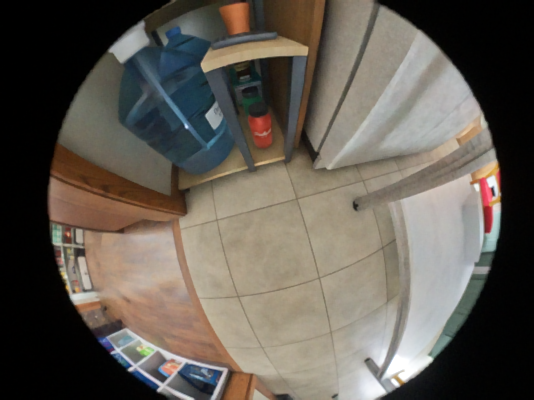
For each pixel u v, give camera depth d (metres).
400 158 0.491
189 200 0.468
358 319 0.333
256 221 0.444
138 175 0.243
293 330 0.342
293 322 0.352
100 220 0.203
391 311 0.317
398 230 0.234
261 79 0.375
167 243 0.429
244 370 0.263
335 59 0.128
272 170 0.484
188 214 0.455
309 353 0.299
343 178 0.470
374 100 0.119
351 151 0.266
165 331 0.307
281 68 0.284
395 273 0.368
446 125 0.122
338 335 0.319
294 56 0.117
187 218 0.452
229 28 0.110
